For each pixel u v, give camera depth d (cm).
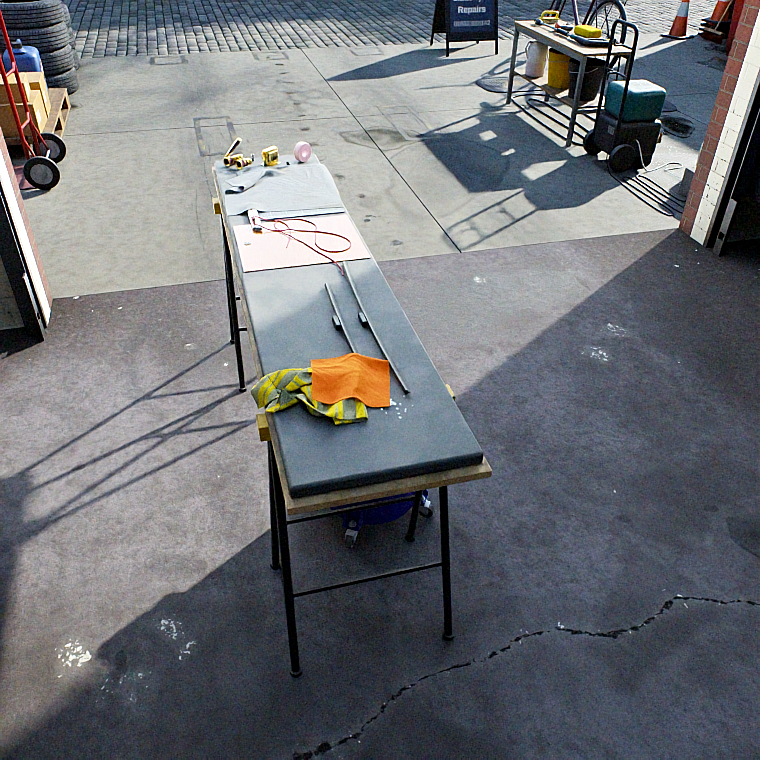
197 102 574.4
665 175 458.7
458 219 399.2
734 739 166.3
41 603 193.2
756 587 201.0
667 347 298.5
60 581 199.1
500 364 286.7
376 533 214.8
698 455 245.0
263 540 212.0
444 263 356.3
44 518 217.6
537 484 232.5
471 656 182.4
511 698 173.5
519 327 309.3
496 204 417.1
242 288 190.3
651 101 442.6
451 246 371.8
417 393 149.8
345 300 180.3
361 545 211.0
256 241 205.8
